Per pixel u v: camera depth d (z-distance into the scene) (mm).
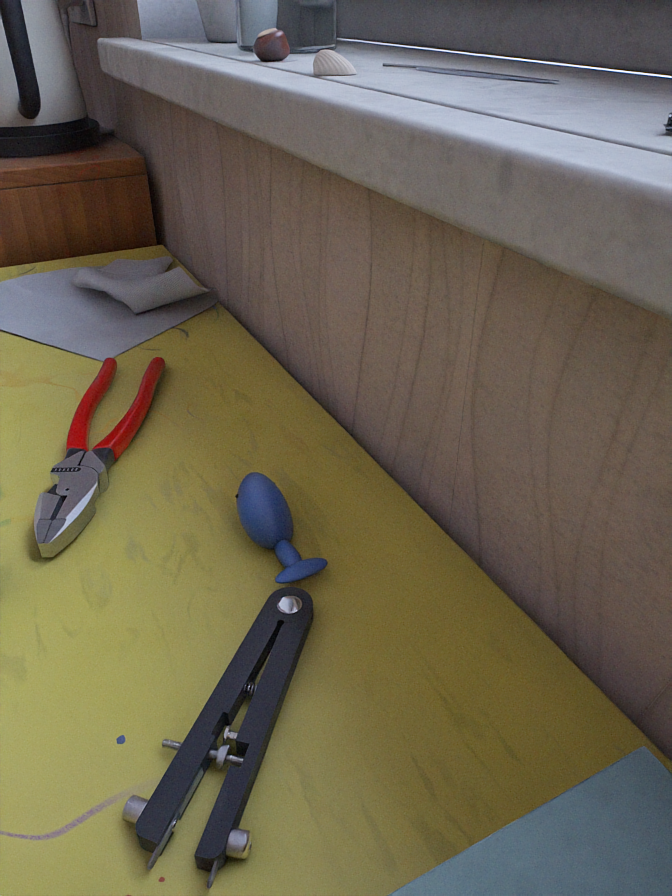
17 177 795
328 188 471
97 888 249
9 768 287
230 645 341
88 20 969
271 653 325
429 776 284
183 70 543
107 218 862
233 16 695
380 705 313
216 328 660
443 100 347
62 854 259
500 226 259
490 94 367
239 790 269
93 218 855
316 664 332
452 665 331
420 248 390
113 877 252
